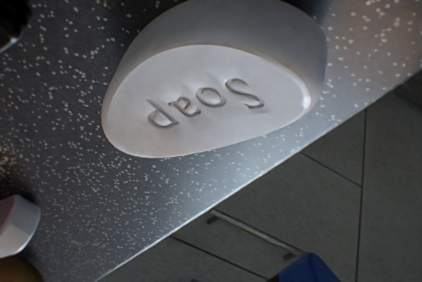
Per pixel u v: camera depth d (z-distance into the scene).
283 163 0.975
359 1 0.157
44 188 0.320
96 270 0.428
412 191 1.148
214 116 0.180
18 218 0.318
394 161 1.162
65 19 0.193
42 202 0.338
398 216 1.084
